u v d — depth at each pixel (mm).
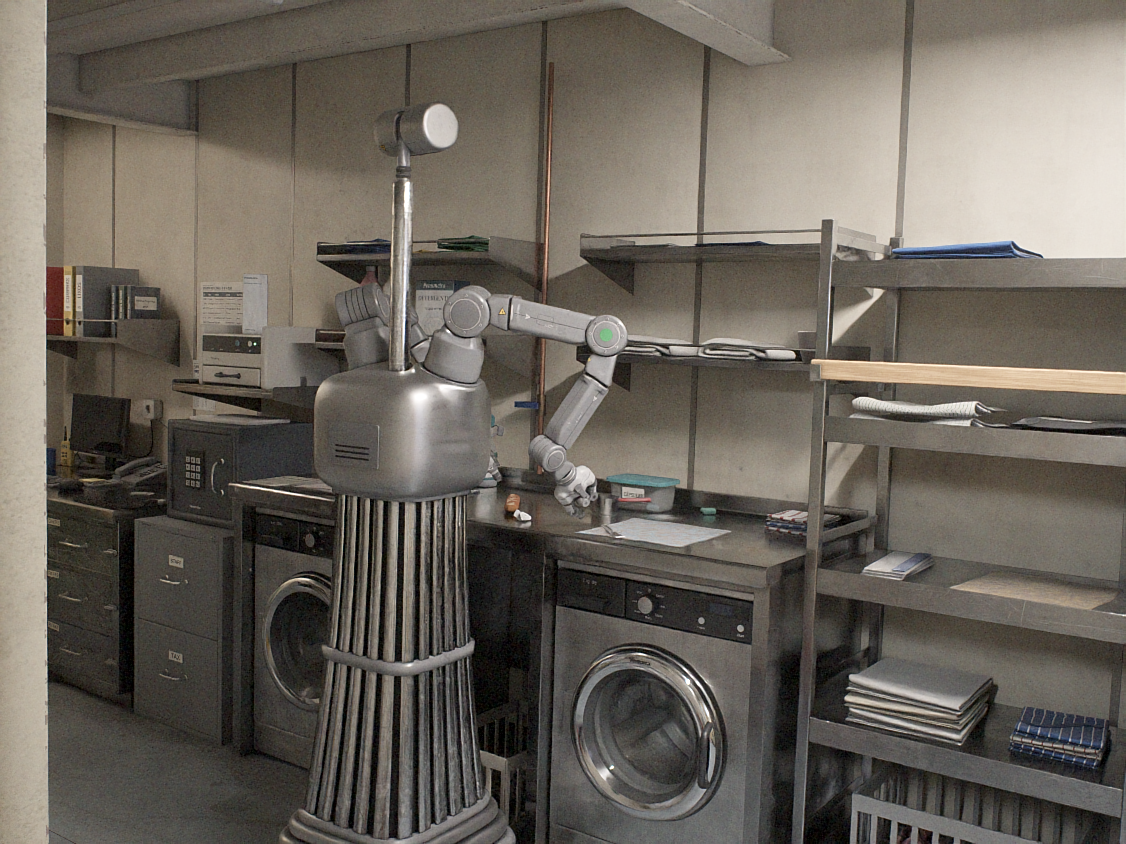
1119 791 2272
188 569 3863
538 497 3521
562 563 2964
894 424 2513
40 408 689
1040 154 2776
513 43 3709
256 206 4487
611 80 3494
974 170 2870
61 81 4234
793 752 2750
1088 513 2747
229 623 3794
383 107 4062
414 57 3965
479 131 3808
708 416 3346
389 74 4038
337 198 4218
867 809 2656
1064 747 2479
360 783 2650
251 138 4489
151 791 3414
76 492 4417
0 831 685
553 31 3614
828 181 3099
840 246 2820
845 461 3104
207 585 3805
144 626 4027
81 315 4734
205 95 4646
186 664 3892
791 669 2703
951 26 2888
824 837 2966
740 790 2688
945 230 2920
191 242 4738
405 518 2623
